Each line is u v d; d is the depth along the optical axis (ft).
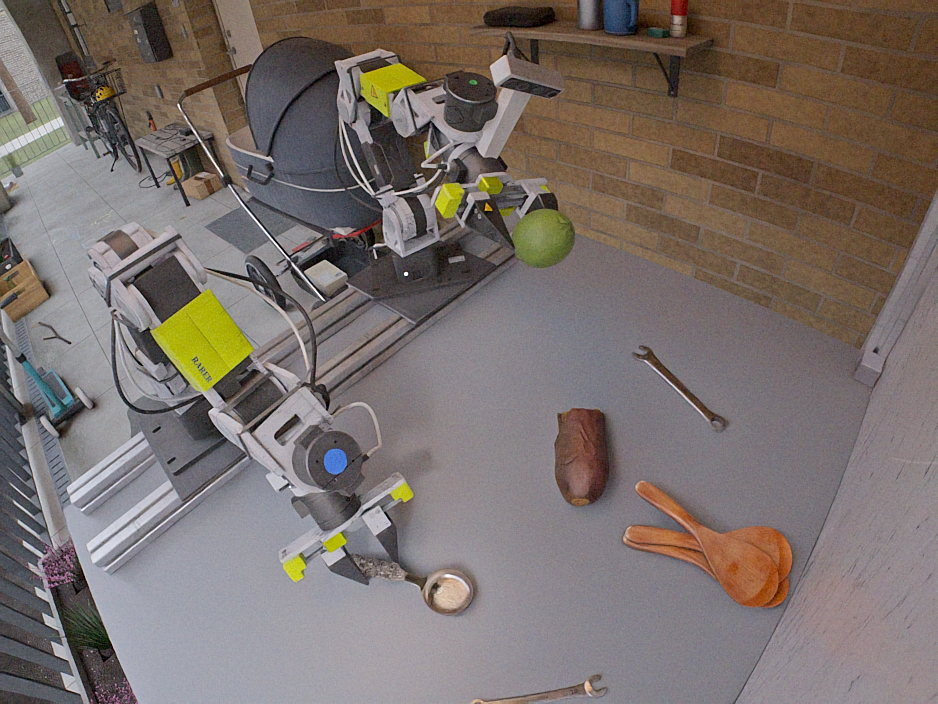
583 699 1.475
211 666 1.654
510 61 1.541
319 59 4.572
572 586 1.767
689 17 3.170
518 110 1.748
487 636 1.673
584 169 4.729
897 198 2.847
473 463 2.216
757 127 3.331
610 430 2.250
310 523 2.083
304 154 4.818
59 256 10.835
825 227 3.377
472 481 2.150
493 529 1.976
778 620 1.539
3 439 5.269
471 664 1.607
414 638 1.694
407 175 2.616
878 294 3.321
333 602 1.820
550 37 3.512
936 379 1.166
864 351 2.219
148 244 1.376
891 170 2.779
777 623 1.533
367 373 2.704
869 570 0.971
